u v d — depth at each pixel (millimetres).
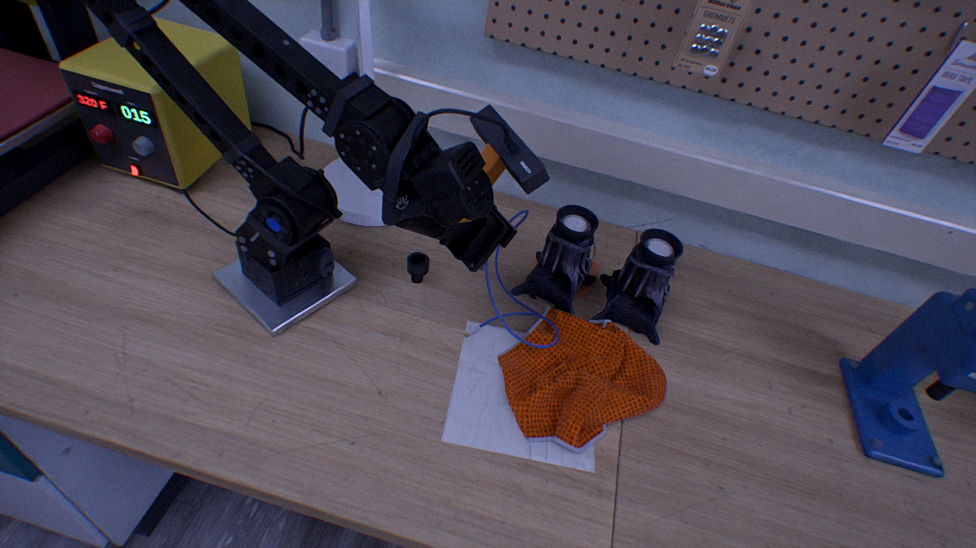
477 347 797
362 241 914
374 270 872
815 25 729
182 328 743
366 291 839
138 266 805
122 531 1196
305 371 727
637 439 733
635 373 800
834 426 799
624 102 895
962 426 837
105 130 848
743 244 1024
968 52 670
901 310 1008
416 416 706
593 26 798
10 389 648
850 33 725
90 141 926
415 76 925
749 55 773
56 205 863
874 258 977
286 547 1341
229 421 663
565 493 666
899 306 1015
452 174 521
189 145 886
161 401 667
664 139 908
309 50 924
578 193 1036
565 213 813
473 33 878
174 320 750
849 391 837
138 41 598
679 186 931
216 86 911
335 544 1363
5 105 805
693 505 681
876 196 886
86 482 1038
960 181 850
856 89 770
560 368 768
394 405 712
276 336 758
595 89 892
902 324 805
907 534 698
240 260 782
